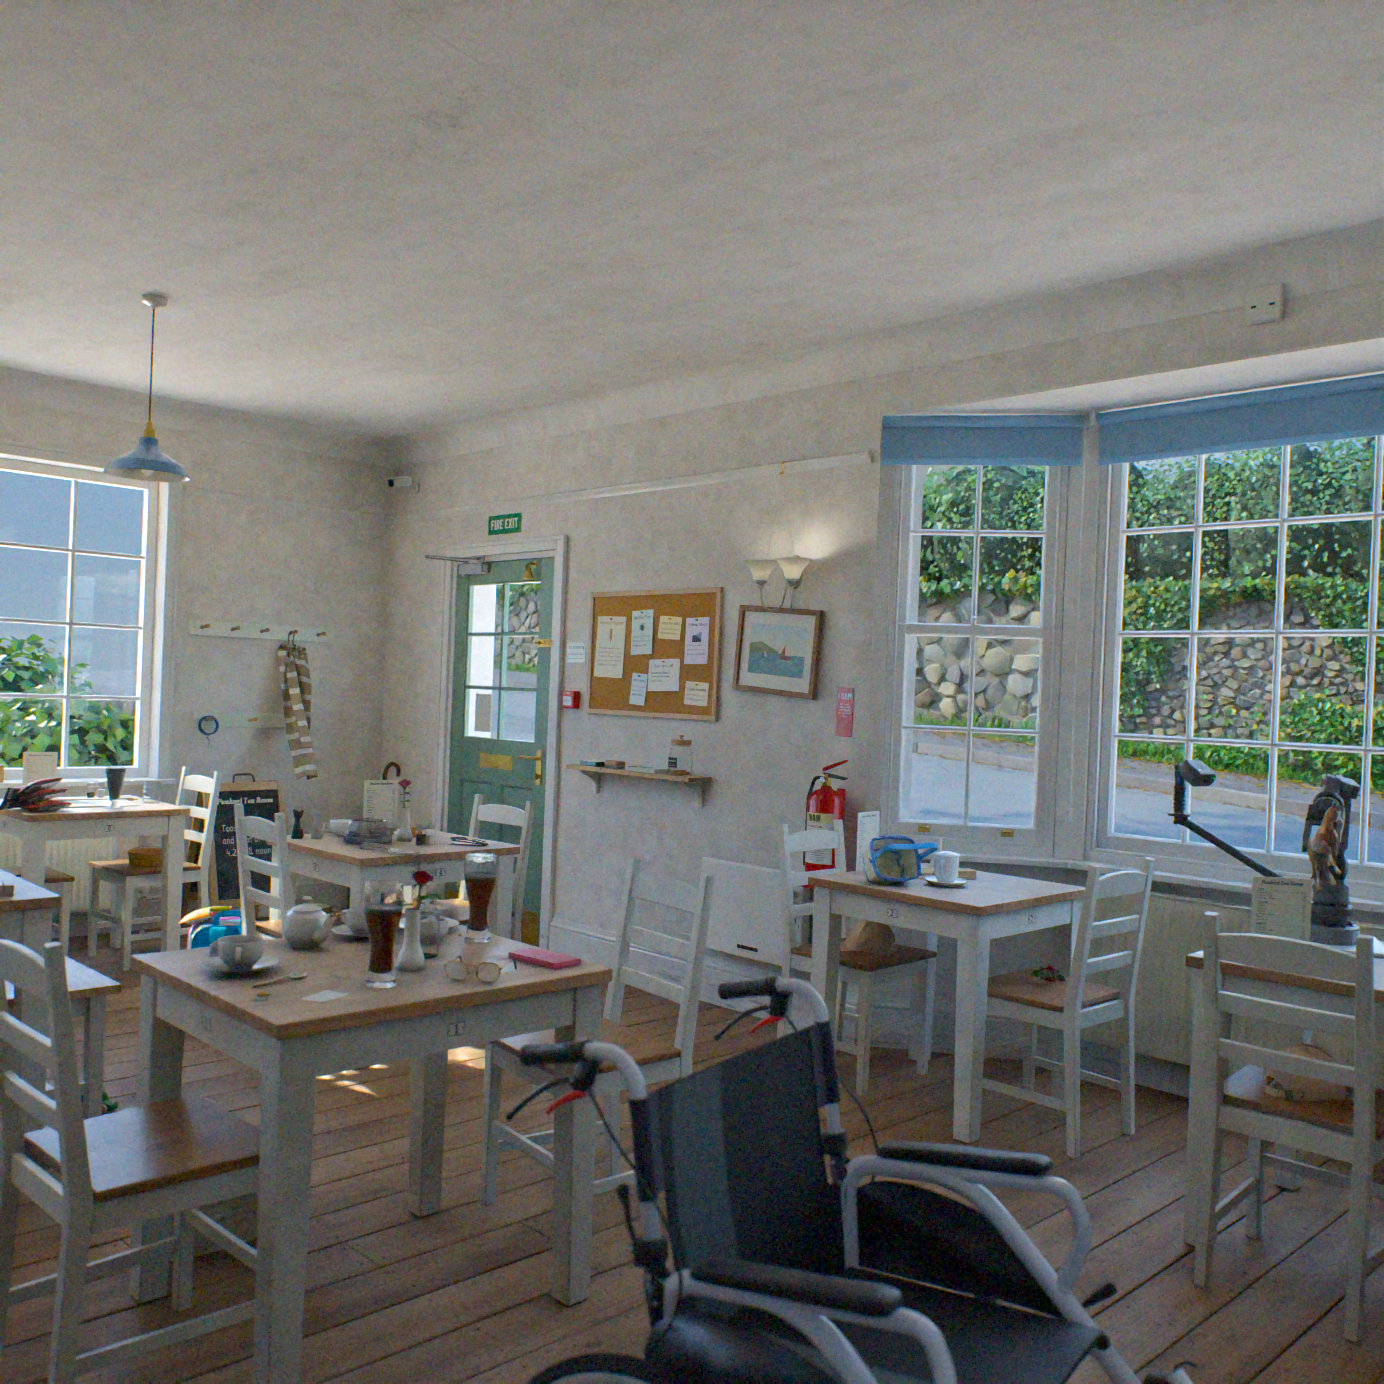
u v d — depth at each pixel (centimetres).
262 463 701.9
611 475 613.8
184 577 673.2
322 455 727.3
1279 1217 343.1
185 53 287.3
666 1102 166.4
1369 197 340.7
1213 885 436.2
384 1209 325.3
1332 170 324.7
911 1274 194.5
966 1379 159.3
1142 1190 358.4
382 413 668.7
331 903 737.6
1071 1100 382.4
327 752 735.2
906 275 418.2
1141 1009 449.0
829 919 431.3
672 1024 516.5
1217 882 435.4
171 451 666.3
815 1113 197.3
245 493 695.5
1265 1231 333.5
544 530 650.9
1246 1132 296.4
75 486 644.5
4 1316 241.7
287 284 454.2
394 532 756.3
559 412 636.0
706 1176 172.4
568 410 630.7
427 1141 320.5
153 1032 269.9
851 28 265.1
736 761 548.6
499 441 680.6
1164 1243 323.4
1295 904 319.7
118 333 529.9
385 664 759.7
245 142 334.2
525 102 304.8
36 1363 247.0
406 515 742.0
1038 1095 391.2
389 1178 345.5
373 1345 258.7
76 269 446.7
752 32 268.3
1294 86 282.1
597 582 619.2
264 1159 230.9
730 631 553.3
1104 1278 302.2
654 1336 156.7
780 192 353.2
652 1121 162.6
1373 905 399.6
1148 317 418.2
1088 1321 177.0
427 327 502.4
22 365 593.4
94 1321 263.9
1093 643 478.4
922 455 488.2
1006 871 487.3
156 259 432.4
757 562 518.9
